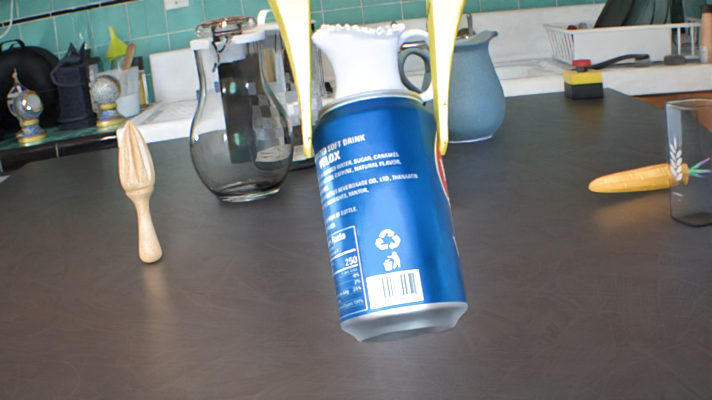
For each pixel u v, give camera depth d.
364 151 0.488
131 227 1.361
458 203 1.276
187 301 1.008
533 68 2.662
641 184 1.220
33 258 1.264
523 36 2.794
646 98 2.350
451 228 0.504
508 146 1.612
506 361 0.775
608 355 0.763
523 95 2.173
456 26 0.521
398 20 2.781
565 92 2.093
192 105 2.632
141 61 2.672
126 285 1.089
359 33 1.281
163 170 1.768
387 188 0.486
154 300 1.024
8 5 2.687
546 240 1.077
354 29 1.277
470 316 0.879
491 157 1.539
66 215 1.501
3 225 1.498
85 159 2.036
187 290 1.045
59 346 0.919
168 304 1.006
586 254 1.015
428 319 0.486
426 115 0.505
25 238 1.386
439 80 0.512
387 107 0.492
